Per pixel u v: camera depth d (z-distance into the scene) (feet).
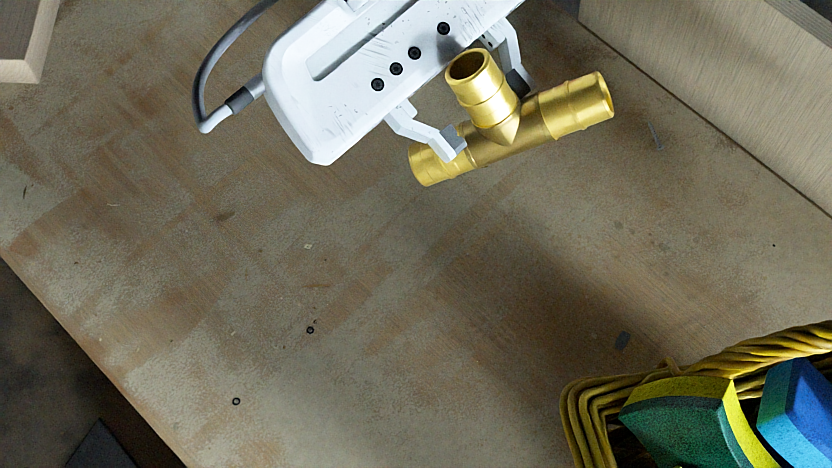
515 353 2.633
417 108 2.965
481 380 2.598
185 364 2.607
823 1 7.070
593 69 3.034
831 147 2.568
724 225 2.806
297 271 2.729
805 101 2.503
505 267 2.741
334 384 2.589
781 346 1.756
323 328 2.657
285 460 2.500
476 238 2.779
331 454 2.508
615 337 2.653
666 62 2.893
